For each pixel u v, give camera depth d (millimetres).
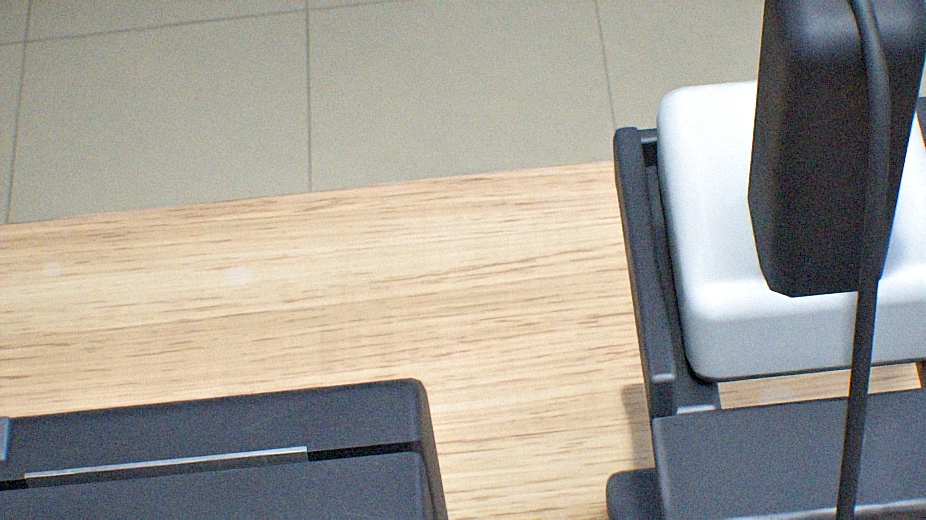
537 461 783
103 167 2176
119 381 823
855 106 469
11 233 877
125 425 624
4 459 615
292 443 614
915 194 561
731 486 554
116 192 2153
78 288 855
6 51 2299
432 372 813
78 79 2261
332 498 600
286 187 2137
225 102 2220
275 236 863
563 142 2143
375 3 2295
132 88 2245
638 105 2166
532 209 861
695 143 579
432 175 2130
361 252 854
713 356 561
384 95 2206
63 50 2292
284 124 2192
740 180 570
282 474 607
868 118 474
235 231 867
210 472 609
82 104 2237
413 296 837
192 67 2257
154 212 877
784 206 509
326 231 863
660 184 608
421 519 593
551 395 801
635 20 2244
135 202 2142
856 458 521
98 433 623
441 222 860
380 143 2164
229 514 599
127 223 875
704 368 566
